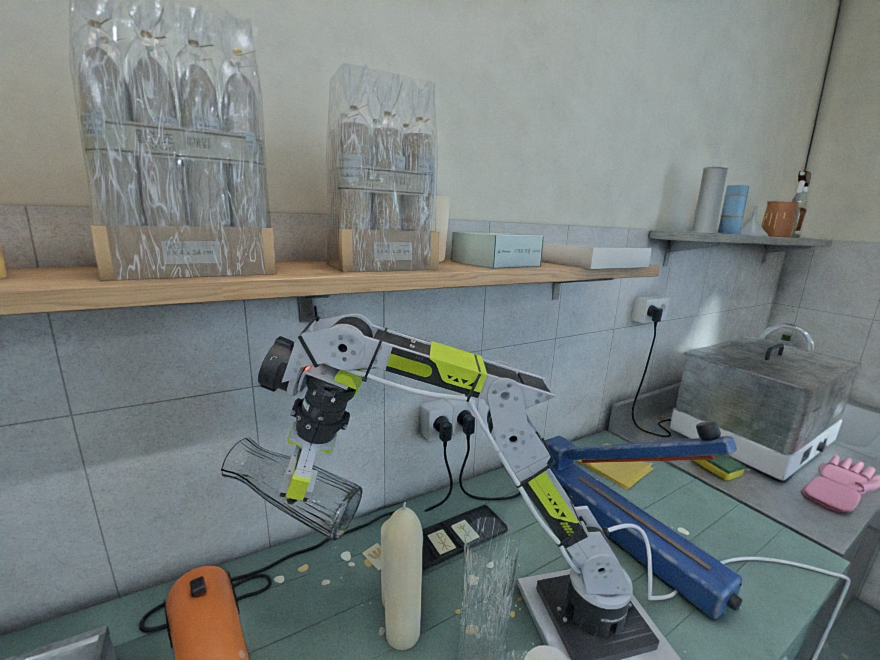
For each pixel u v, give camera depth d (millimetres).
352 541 784
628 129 1016
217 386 654
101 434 584
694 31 1059
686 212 1244
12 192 475
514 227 895
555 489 523
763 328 1795
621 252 777
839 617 1516
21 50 448
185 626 422
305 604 647
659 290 1263
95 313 546
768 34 1253
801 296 1692
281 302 675
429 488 957
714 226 1120
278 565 719
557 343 1068
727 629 625
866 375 1529
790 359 1158
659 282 1252
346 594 669
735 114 1259
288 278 485
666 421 1334
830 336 1618
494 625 626
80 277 435
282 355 487
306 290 498
